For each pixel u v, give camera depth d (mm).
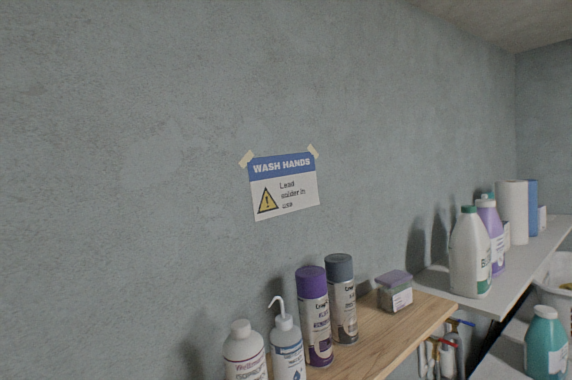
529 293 1910
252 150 629
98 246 458
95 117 451
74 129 435
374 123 901
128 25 475
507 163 1744
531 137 1774
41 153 412
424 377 1153
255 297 644
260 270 651
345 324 654
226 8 581
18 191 398
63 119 426
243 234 621
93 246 454
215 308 585
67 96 428
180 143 533
